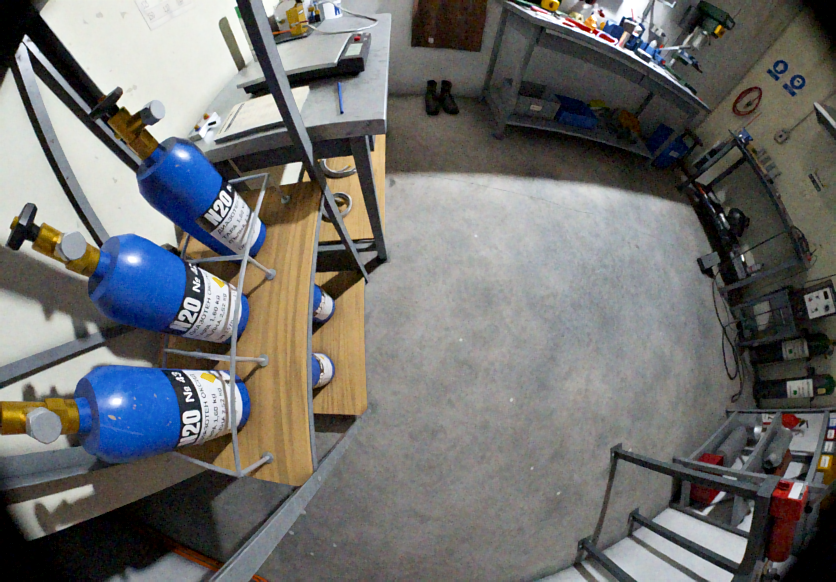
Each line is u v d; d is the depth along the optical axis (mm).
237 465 207
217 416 225
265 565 519
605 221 1330
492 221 1263
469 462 835
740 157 1014
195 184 225
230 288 330
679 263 1265
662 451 780
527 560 605
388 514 728
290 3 537
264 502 685
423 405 926
